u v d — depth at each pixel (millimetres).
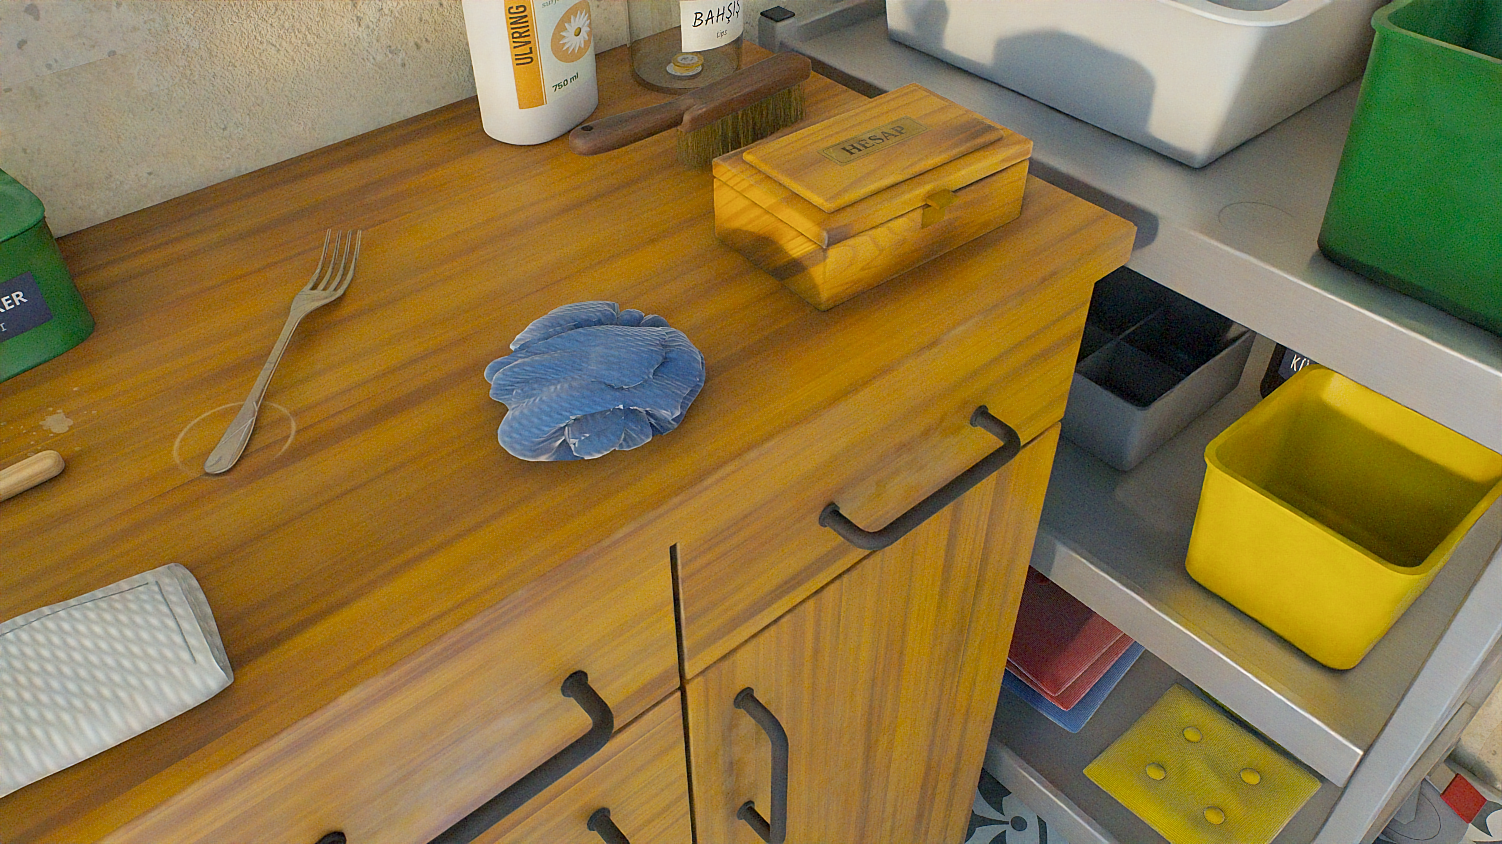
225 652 457
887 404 604
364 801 500
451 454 543
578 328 554
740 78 747
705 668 647
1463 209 634
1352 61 876
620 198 719
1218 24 725
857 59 941
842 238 603
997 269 658
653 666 603
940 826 1099
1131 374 1086
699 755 689
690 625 607
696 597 597
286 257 670
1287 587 852
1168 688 1228
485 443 549
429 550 498
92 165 686
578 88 774
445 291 644
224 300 638
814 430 569
